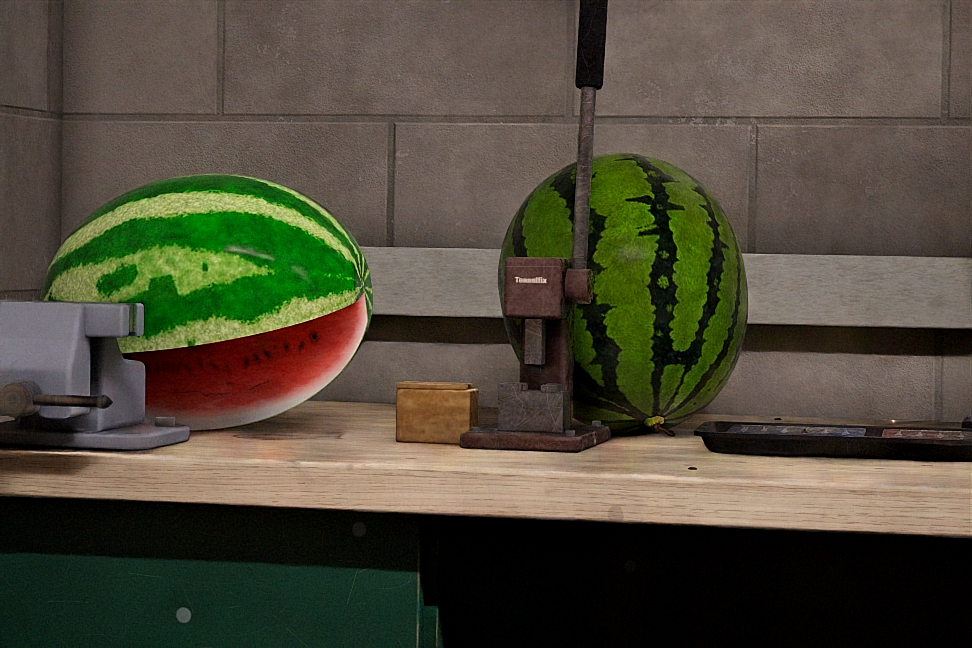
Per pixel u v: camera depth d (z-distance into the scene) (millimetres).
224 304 2212
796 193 2687
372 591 2080
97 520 2136
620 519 1994
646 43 2720
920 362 2661
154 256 2226
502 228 2763
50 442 2138
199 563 2115
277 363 2327
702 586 2714
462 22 2768
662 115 2718
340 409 2681
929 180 2654
